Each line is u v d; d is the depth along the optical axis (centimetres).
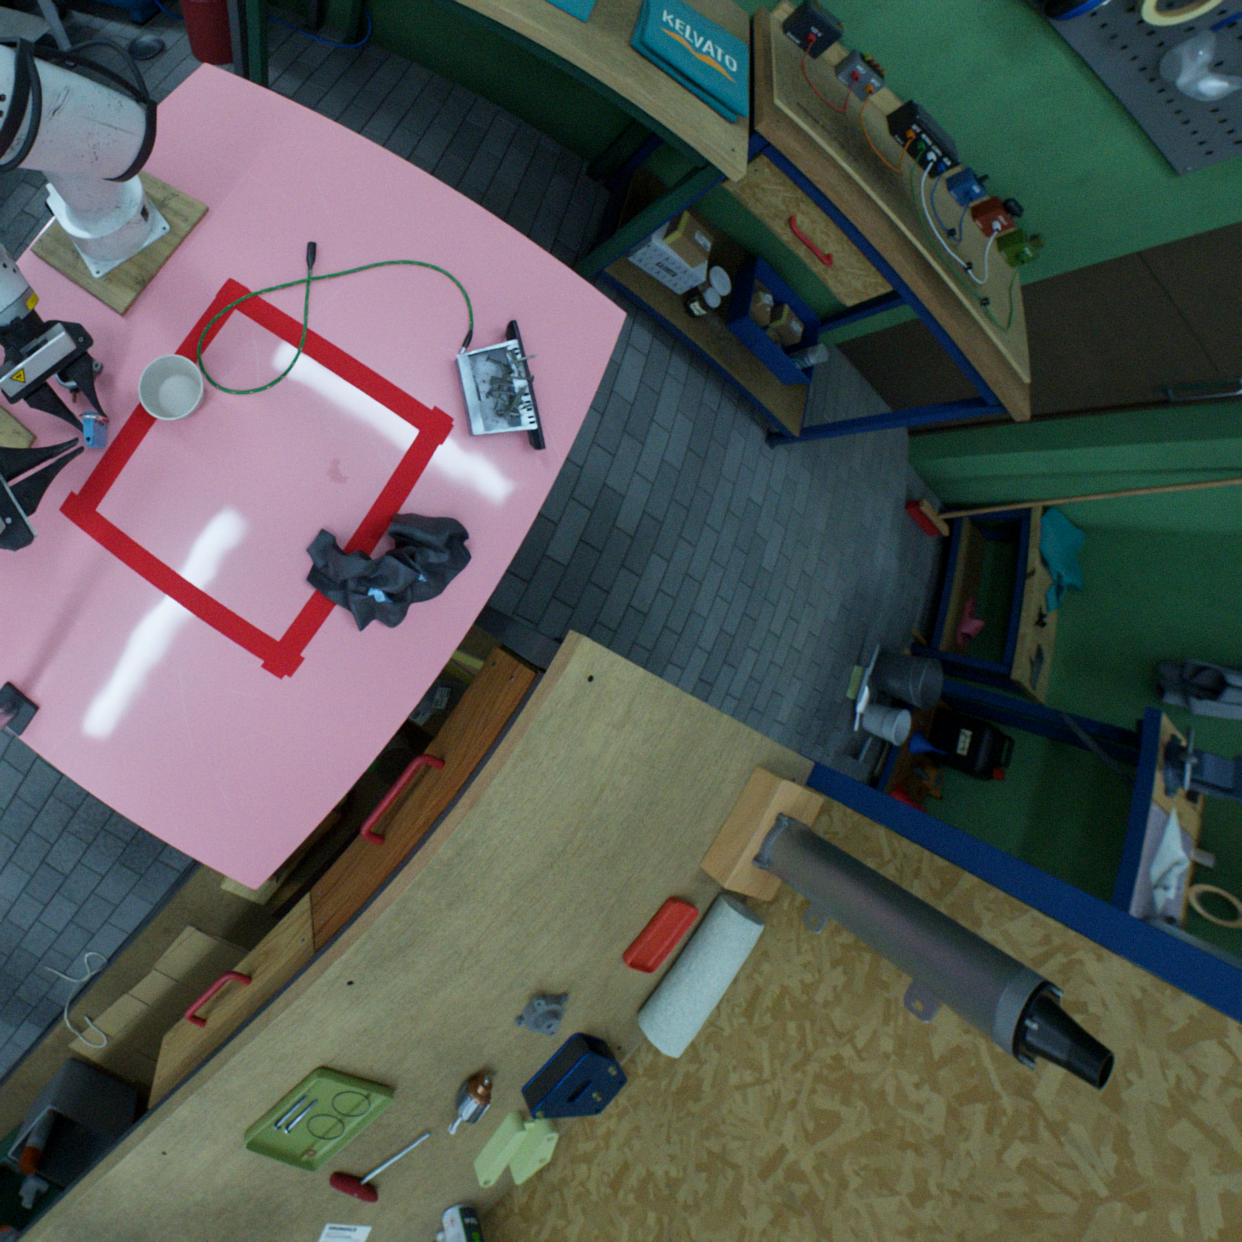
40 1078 72.7
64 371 62.0
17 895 103.6
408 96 161.3
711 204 131.8
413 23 147.8
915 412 76.5
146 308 64.8
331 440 61.4
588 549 129.5
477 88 159.5
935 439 121.0
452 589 57.6
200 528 59.2
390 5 145.3
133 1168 25.4
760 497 131.4
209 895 94.2
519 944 35.2
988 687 86.0
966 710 88.0
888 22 51.2
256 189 68.5
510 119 160.2
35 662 55.3
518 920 36.1
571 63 70.2
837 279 72.5
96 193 52.5
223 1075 30.6
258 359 63.4
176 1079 35.2
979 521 114.3
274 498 60.0
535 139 158.5
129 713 54.2
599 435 136.3
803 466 133.5
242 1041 33.1
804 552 126.4
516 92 150.3
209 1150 26.8
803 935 25.3
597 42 66.4
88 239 57.9
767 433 135.5
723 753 39.6
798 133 60.1
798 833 29.6
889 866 22.8
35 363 45.9
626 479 133.6
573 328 64.6
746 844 32.6
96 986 84.4
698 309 122.3
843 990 18.7
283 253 66.4
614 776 40.0
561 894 36.7
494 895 37.2
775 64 63.0
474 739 51.5
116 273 64.7
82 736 53.3
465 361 60.6
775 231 77.8
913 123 55.6
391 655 56.0
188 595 57.5
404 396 62.5
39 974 95.6
